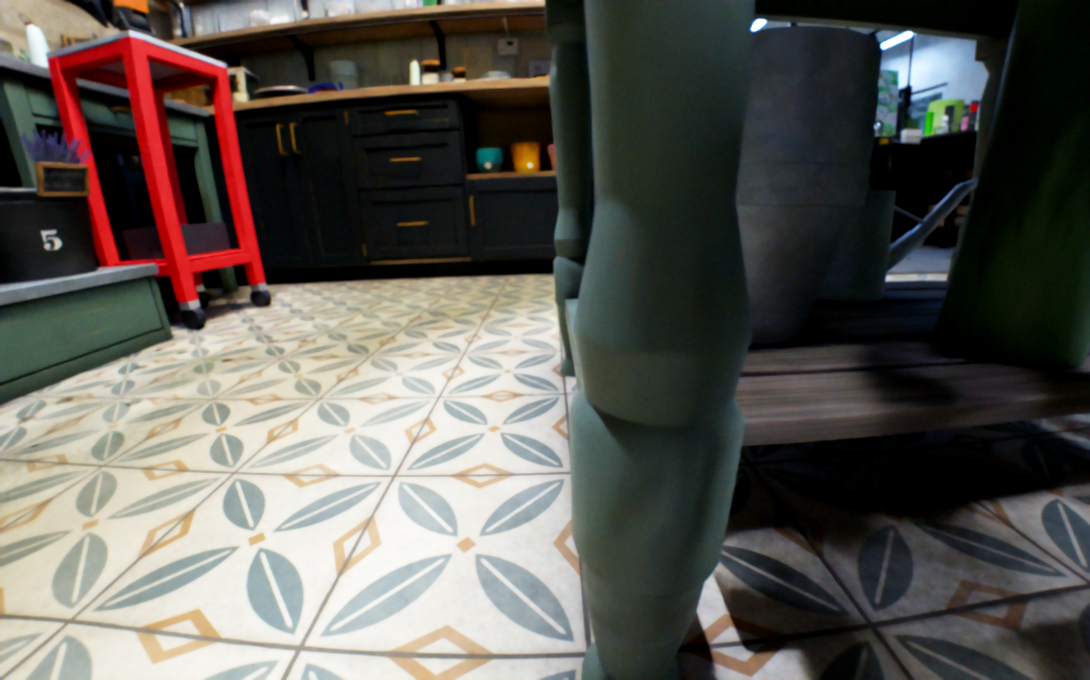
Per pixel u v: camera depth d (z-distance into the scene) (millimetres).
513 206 1677
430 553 328
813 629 245
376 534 348
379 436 514
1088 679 191
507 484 417
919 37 4834
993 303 281
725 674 223
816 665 221
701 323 122
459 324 1033
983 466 389
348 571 307
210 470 436
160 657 224
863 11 526
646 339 124
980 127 595
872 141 280
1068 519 302
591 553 164
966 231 310
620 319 128
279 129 1553
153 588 276
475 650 246
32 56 891
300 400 620
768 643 239
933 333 359
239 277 1807
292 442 499
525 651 245
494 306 1218
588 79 549
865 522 335
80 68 868
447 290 1498
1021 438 430
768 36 246
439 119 1565
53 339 685
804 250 299
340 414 573
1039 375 255
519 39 1772
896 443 448
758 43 250
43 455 447
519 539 343
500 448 483
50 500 366
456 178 1630
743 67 111
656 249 121
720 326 124
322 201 1658
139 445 482
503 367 738
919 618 241
